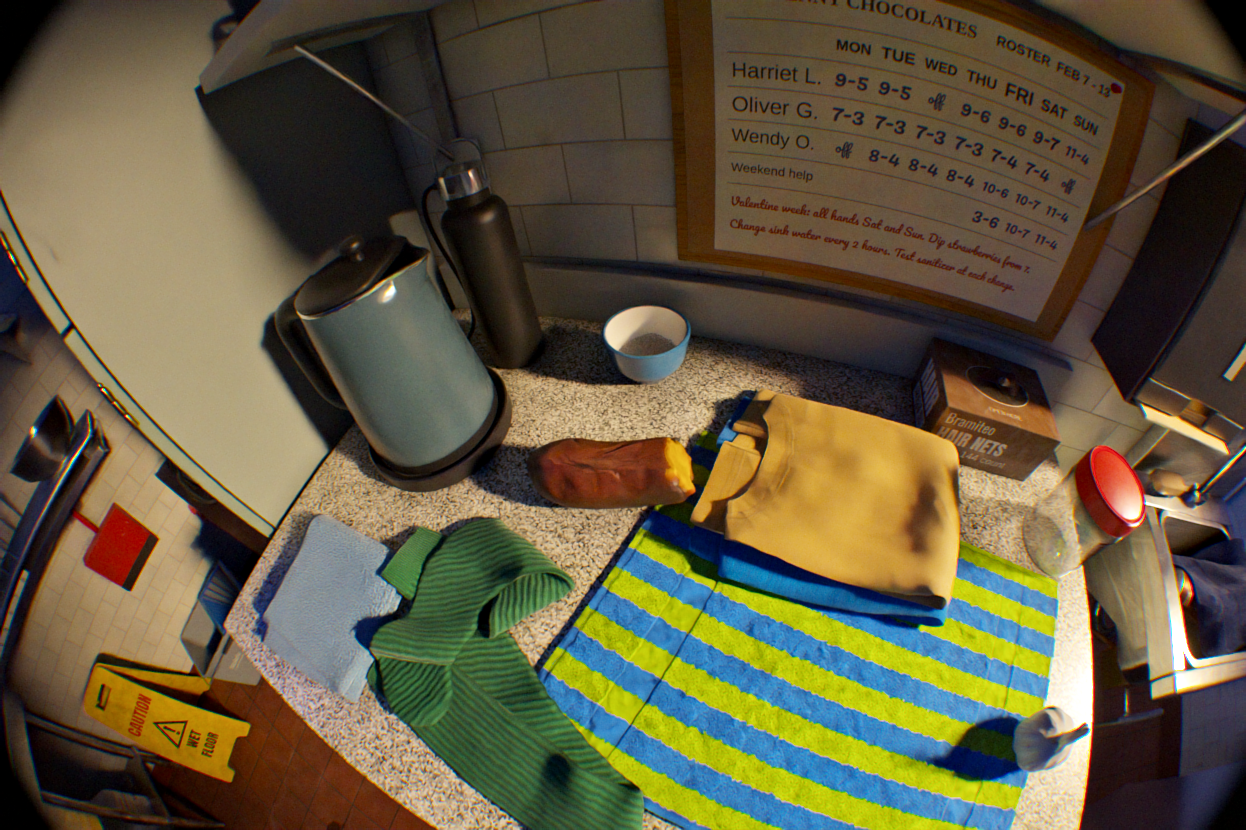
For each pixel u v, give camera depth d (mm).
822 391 434
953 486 288
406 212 495
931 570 241
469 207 353
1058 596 234
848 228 340
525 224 486
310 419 426
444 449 377
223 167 231
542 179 429
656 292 482
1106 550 351
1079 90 130
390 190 455
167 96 137
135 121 119
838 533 293
